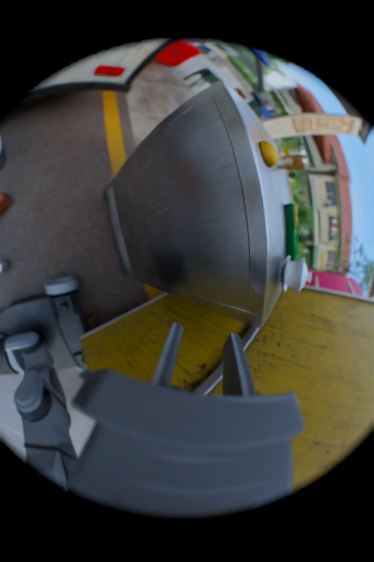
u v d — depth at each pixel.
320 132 0.446
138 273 0.726
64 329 0.537
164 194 0.360
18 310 0.370
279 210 0.276
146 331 0.542
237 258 0.280
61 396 0.260
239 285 0.301
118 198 0.596
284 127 0.656
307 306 0.455
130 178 0.454
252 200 0.205
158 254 0.504
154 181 0.366
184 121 0.200
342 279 0.523
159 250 0.489
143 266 0.643
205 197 0.274
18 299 0.426
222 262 0.313
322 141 1.376
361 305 0.295
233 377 0.071
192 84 0.680
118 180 0.534
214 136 0.185
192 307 0.655
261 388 0.243
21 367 0.268
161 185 0.353
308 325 0.367
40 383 0.187
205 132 0.191
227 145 0.182
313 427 0.089
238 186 0.213
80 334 0.599
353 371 0.133
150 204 0.426
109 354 0.434
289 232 0.347
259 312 0.281
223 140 0.180
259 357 0.332
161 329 0.542
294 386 0.210
